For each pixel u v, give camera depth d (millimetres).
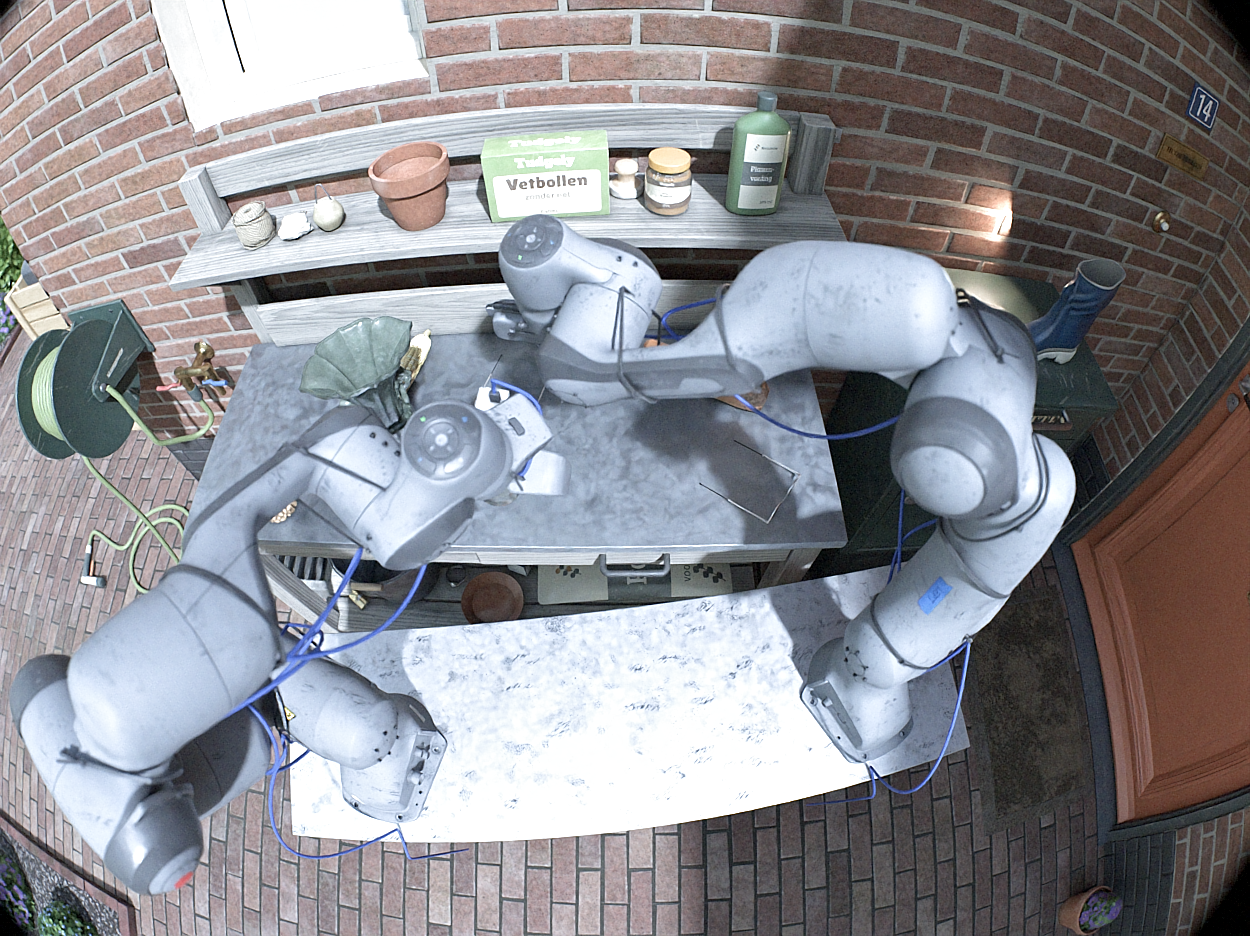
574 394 629
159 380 1446
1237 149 657
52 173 808
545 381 640
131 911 1112
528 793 860
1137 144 784
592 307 618
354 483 539
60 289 1101
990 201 997
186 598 348
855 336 441
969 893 1248
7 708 1453
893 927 1229
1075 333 917
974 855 1316
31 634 1660
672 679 961
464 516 567
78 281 1094
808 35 769
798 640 988
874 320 425
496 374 1186
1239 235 825
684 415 1123
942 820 1395
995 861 1290
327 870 1352
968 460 384
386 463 553
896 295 411
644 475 1056
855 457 1419
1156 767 1167
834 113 887
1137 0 504
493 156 827
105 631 302
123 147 826
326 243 929
